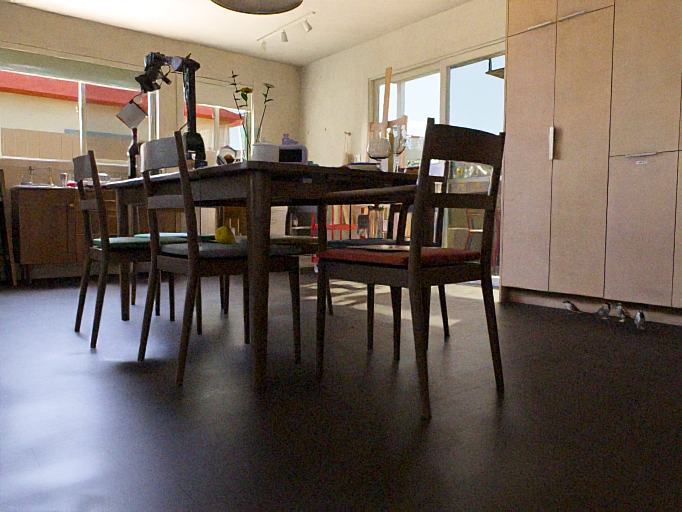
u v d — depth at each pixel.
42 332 2.604
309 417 1.516
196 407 1.590
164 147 1.803
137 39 5.313
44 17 4.795
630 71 2.966
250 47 5.785
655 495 1.098
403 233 2.092
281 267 2.023
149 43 5.388
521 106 3.501
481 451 1.301
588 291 3.192
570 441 1.363
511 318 3.053
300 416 1.523
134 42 5.296
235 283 4.597
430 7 4.659
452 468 1.211
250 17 4.919
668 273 2.850
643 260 2.946
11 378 1.862
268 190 1.740
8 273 4.508
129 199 2.768
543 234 3.409
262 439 1.363
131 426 1.442
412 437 1.381
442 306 2.571
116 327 2.734
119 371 1.955
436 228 2.536
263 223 1.736
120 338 2.487
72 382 1.822
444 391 1.752
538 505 1.057
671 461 1.253
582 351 2.297
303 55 6.057
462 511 1.033
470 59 4.560
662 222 2.865
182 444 1.330
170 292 2.892
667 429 1.445
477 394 1.724
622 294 3.040
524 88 3.480
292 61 6.292
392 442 1.350
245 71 6.079
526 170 3.488
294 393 1.722
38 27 4.769
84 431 1.406
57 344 2.362
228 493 1.095
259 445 1.327
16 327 2.718
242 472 1.186
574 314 3.195
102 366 2.019
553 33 3.311
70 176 4.996
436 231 2.536
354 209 5.809
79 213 4.640
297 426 1.449
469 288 4.365
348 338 2.517
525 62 3.468
